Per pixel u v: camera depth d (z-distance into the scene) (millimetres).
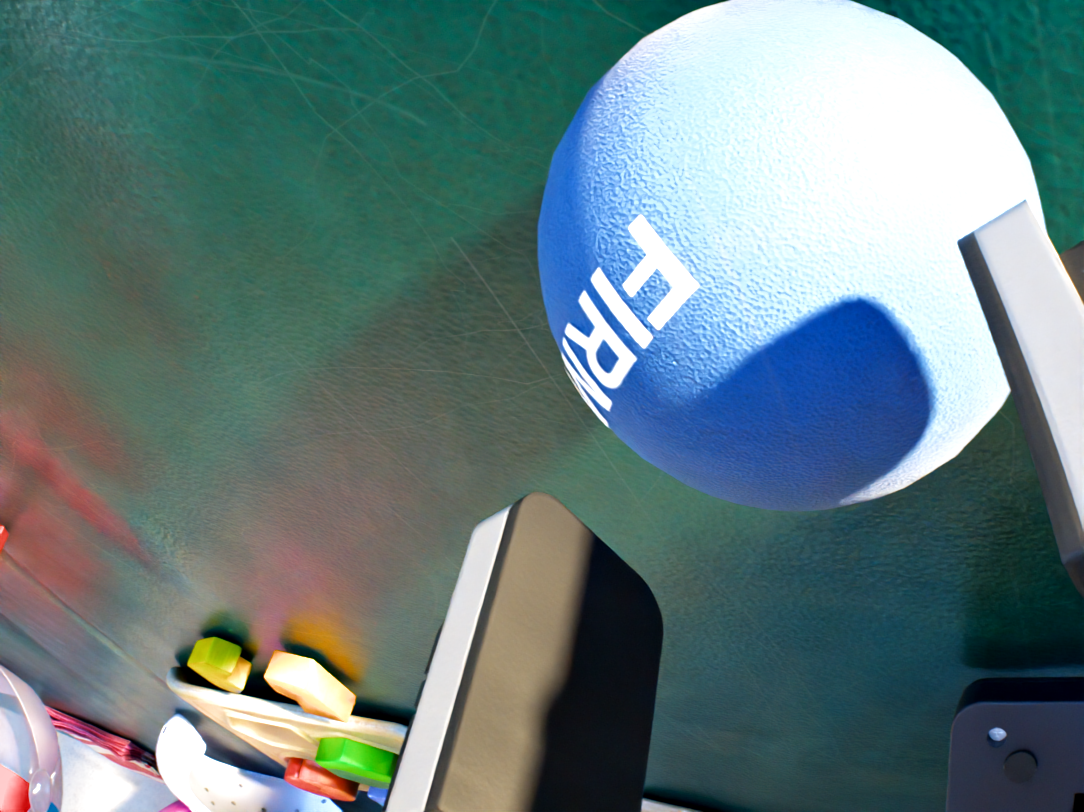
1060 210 134
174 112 169
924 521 218
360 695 489
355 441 260
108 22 152
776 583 263
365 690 475
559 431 228
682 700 362
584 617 92
